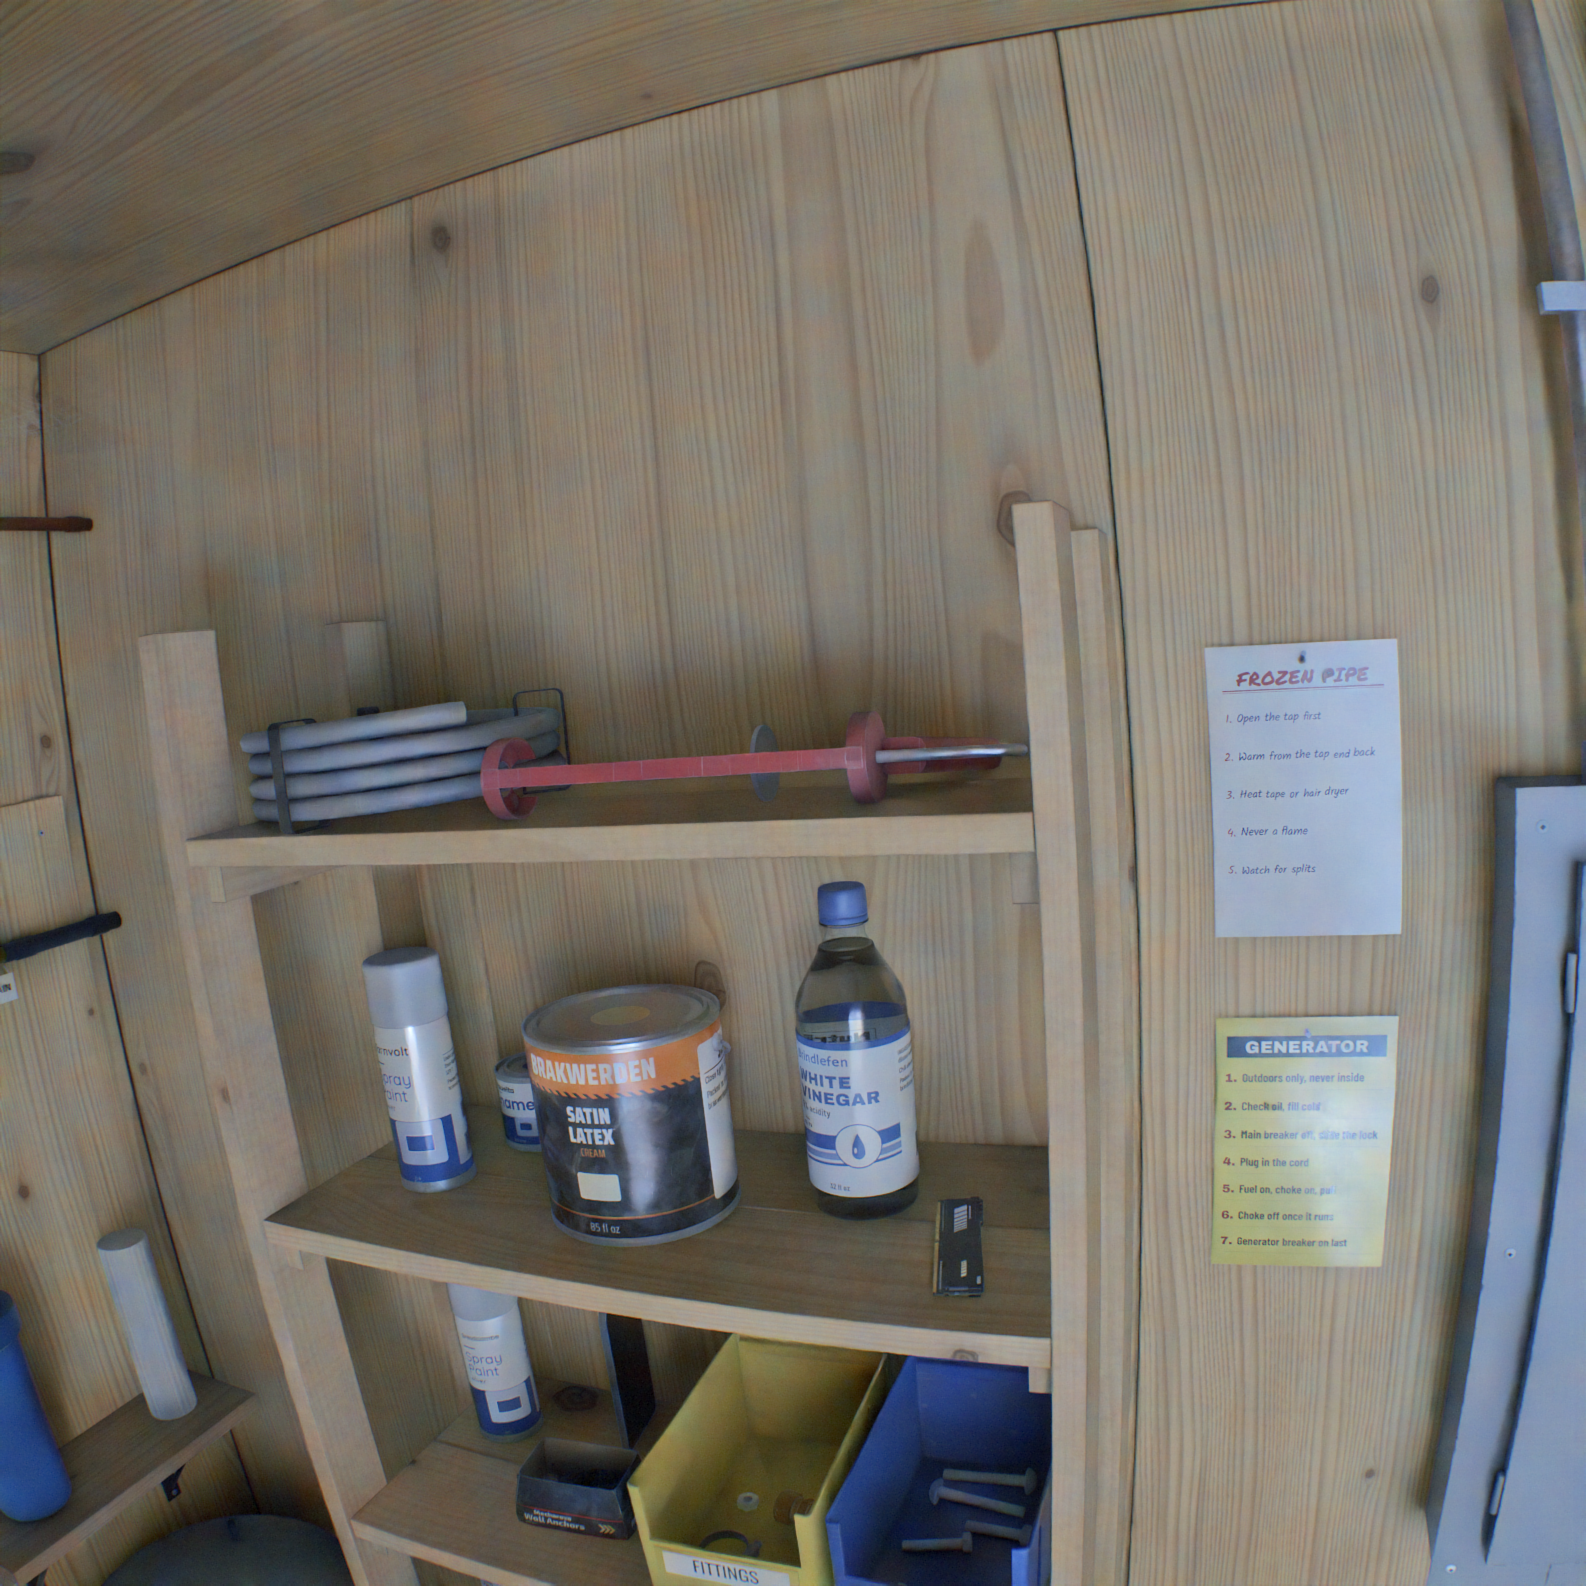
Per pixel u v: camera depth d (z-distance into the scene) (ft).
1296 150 2.407
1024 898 2.094
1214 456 2.622
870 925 3.134
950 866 3.028
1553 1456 2.318
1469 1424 2.463
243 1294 4.400
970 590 2.886
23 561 3.957
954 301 2.765
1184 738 2.766
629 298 3.060
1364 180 2.367
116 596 3.961
